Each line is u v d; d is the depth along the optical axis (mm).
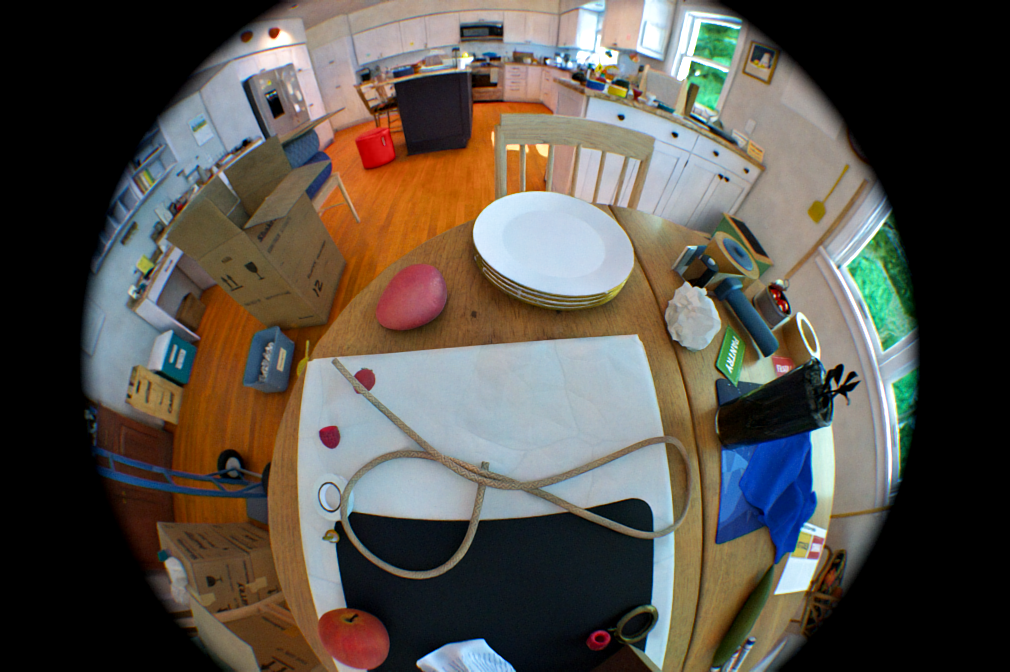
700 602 142
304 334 1151
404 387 235
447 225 1458
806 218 515
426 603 149
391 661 109
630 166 981
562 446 214
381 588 152
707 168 858
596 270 283
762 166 654
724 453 219
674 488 211
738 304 278
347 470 201
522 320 290
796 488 152
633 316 295
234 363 1075
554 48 2253
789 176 506
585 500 194
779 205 682
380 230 1467
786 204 624
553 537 179
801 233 591
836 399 471
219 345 1130
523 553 173
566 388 236
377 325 288
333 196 1756
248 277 725
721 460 218
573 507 184
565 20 1383
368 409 226
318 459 202
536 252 293
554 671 110
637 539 172
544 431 220
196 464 764
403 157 2007
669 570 156
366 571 158
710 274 275
